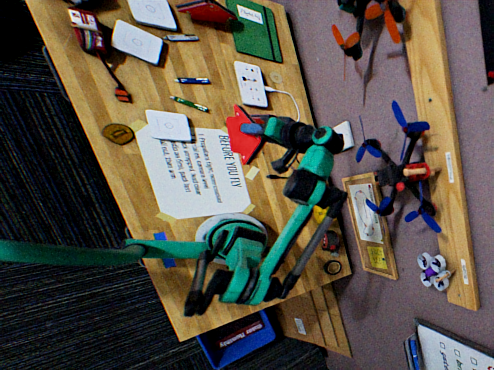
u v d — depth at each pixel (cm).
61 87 54.2
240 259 45.1
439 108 47.0
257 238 55.7
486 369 59.5
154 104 58.1
